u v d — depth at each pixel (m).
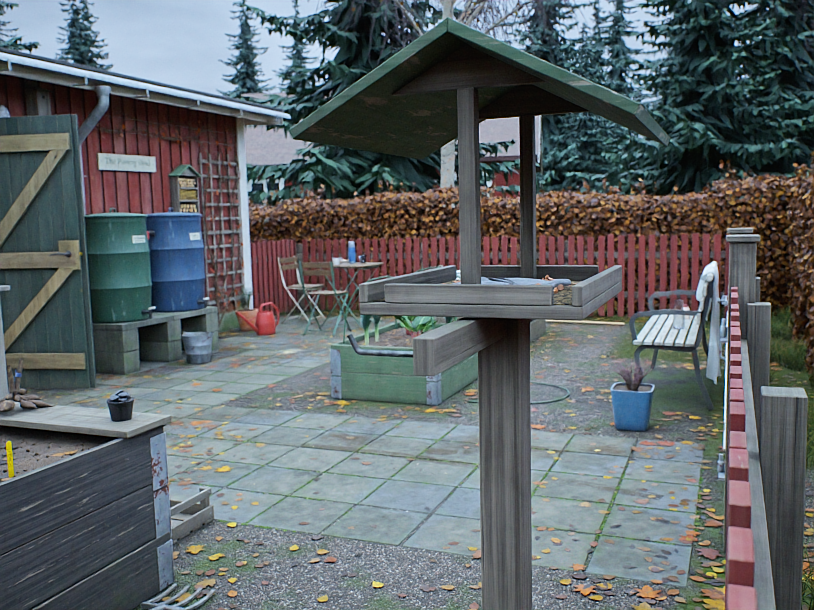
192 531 3.277
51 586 2.318
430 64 1.079
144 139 7.906
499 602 1.293
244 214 9.513
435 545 3.089
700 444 4.319
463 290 1.081
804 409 1.426
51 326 6.103
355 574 2.850
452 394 5.651
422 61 1.054
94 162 7.292
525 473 1.280
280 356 7.433
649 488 3.660
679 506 3.431
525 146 1.386
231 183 9.292
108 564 2.541
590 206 9.832
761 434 1.459
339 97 1.063
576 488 3.687
